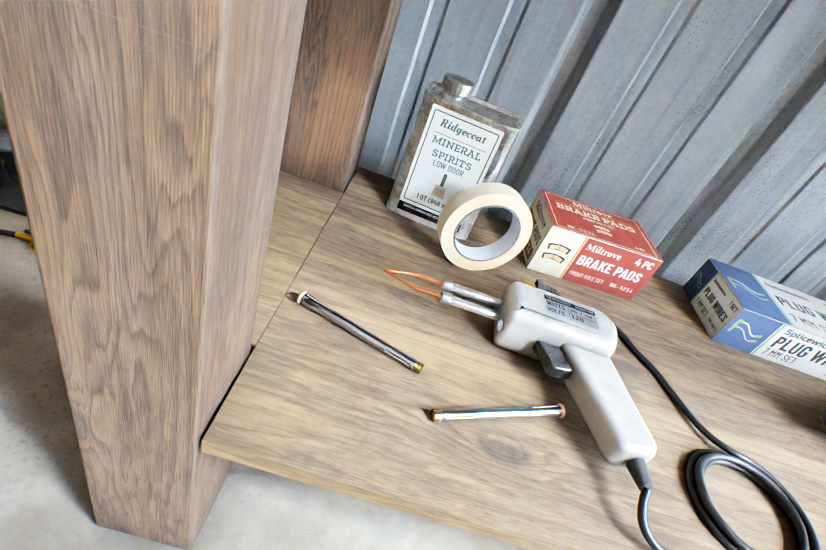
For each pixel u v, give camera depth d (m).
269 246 0.485
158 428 0.310
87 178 0.199
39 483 0.434
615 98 0.677
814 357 0.633
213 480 0.420
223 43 0.160
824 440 0.543
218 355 0.288
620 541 0.356
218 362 0.294
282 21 0.202
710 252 0.804
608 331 0.467
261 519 0.472
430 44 0.669
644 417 0.472
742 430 0.508
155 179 0.195
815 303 0.695
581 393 0.425
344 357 0.405
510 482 0.364
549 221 0.593
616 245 0.595
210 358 0.273
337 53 0.516
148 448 0.327
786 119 0.671
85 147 0.190
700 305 0.680
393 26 0.547
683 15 0.609
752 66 0.631
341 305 0.453
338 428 0.351
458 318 0.496
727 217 0.762
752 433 0.509
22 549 0.395
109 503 0.390
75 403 0.305
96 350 0.269
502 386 0.440
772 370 0.627
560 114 0.702
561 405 0.429
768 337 0.623
